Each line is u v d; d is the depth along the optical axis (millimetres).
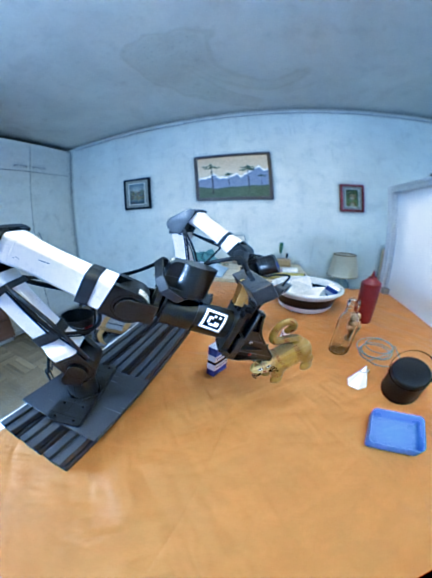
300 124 1285
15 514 104
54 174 2107
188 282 300
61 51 626
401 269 732
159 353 560
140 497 172
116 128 1775
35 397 355
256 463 220
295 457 213
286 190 1501
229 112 1457
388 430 192
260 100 1200
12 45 491
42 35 480
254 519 113
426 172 923
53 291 2247
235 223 1743
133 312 296
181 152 1757
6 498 129
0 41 439
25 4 269
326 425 265
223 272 1429
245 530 96
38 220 2018
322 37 433
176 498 169
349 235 1371
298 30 433
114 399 370
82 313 2150
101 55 712
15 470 191
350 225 1350
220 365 489
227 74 912
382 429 201
